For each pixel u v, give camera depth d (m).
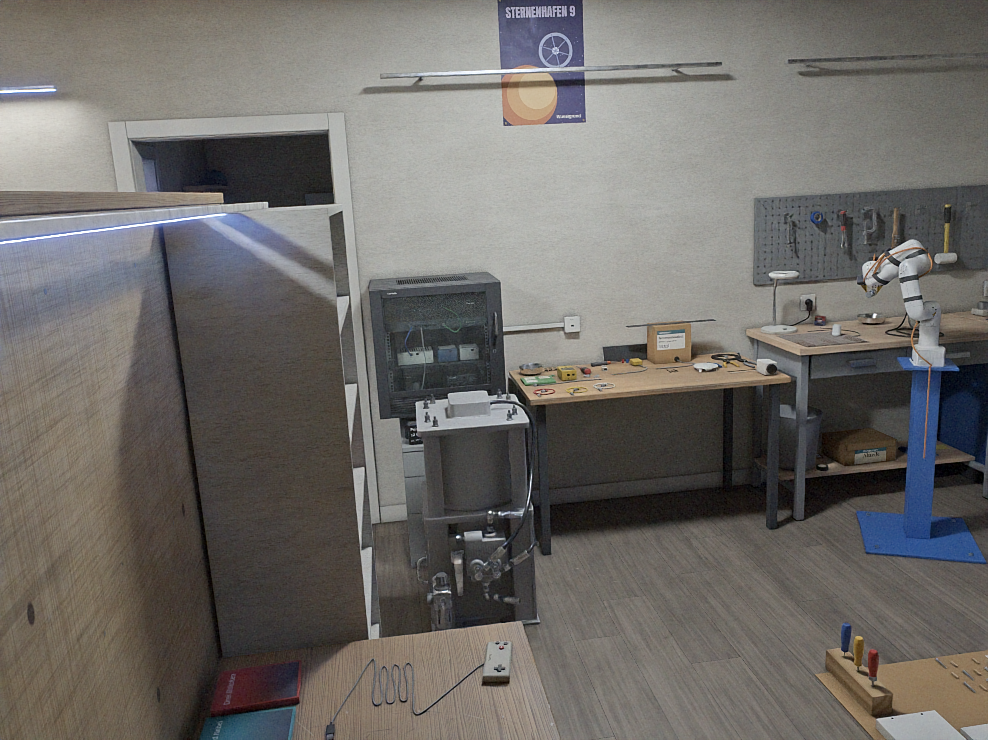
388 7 3.805
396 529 4.217
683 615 3.239
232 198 7.239
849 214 4.327
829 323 4.408
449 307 3.773
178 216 1.231
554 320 4.232
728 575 3.544
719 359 4.204
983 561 3.521
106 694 1.156
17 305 0.978
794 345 3.897
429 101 3.918
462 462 3.116
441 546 3.134
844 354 3.896
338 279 2.382
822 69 4.162
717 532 3.977
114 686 1.189
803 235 4.314
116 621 1.219
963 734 2.470
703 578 3.529
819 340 3.963
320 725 1.531
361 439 2.491
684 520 4.137
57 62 3.654
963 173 4.390
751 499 4.358
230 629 1.816
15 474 0.938
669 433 4.458
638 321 4.299
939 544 3.700
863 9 4.128
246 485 1.754
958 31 4.223
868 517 4.026
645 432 4.436
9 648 0.891
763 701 2.685
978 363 4.011
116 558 1.241
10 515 0.918
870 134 4.270
